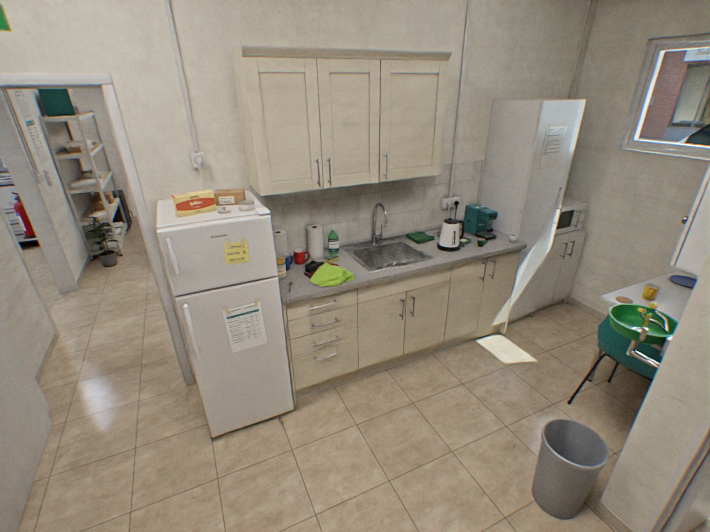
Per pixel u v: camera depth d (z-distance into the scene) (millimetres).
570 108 2791
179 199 1929
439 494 2105
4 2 1720
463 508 2034
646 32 2851
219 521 1987
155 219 2350
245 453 2356
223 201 2141
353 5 2344
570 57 3226
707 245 1451
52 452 2379
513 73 3045
